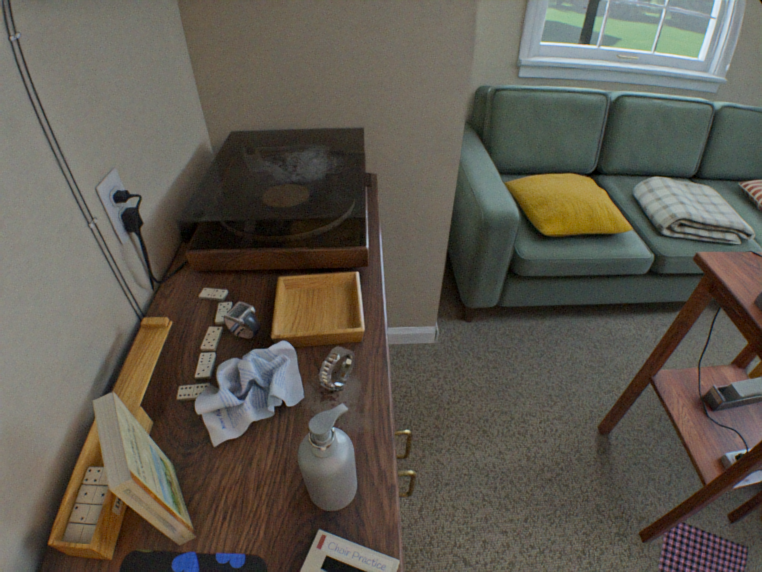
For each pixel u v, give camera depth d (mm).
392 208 1269
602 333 1745
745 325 803
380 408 592
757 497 1033
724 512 1160
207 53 944
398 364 1628
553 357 1652
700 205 1562
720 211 1532
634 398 1231
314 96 1031
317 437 399
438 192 1237
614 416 1309
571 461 1327
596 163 1877
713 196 1617
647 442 1365
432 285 1501
